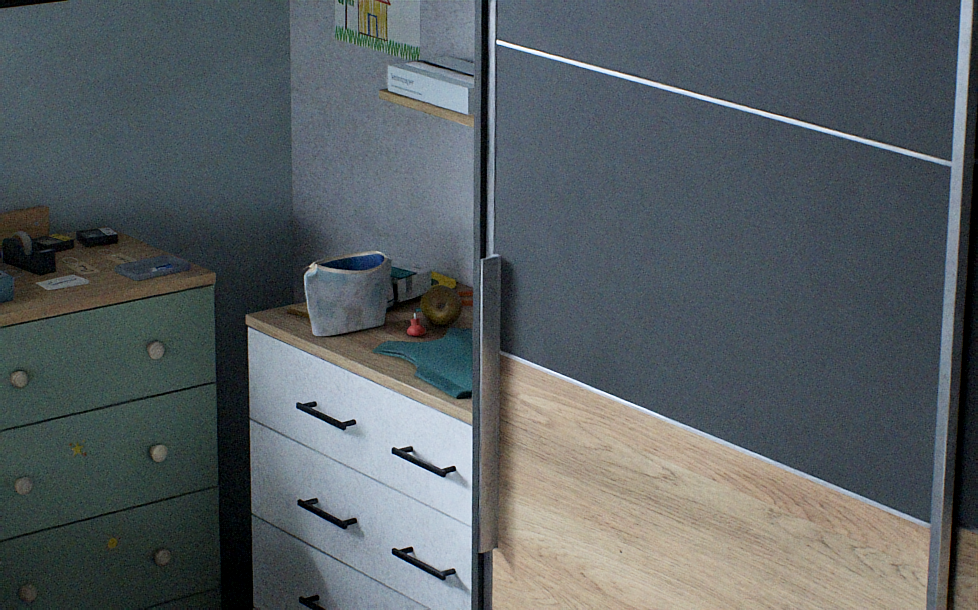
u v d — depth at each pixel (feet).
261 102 19.351
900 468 12.306
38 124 18.282
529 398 14.407
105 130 18.614
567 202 13.861
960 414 12.126
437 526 16.274
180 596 18.200
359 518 16.933
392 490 16.587
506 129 14.152
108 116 18.603
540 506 14.500
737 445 13.159
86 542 17.631
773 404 12.903
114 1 18.417
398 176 18.623
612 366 13.809
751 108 12.657
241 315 19.686
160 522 17.954
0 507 17.165
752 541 13.197
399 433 16.418
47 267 17.655
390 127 18.595
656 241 13.365
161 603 18.143
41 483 17.311
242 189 19.428
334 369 16.857
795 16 12.323
